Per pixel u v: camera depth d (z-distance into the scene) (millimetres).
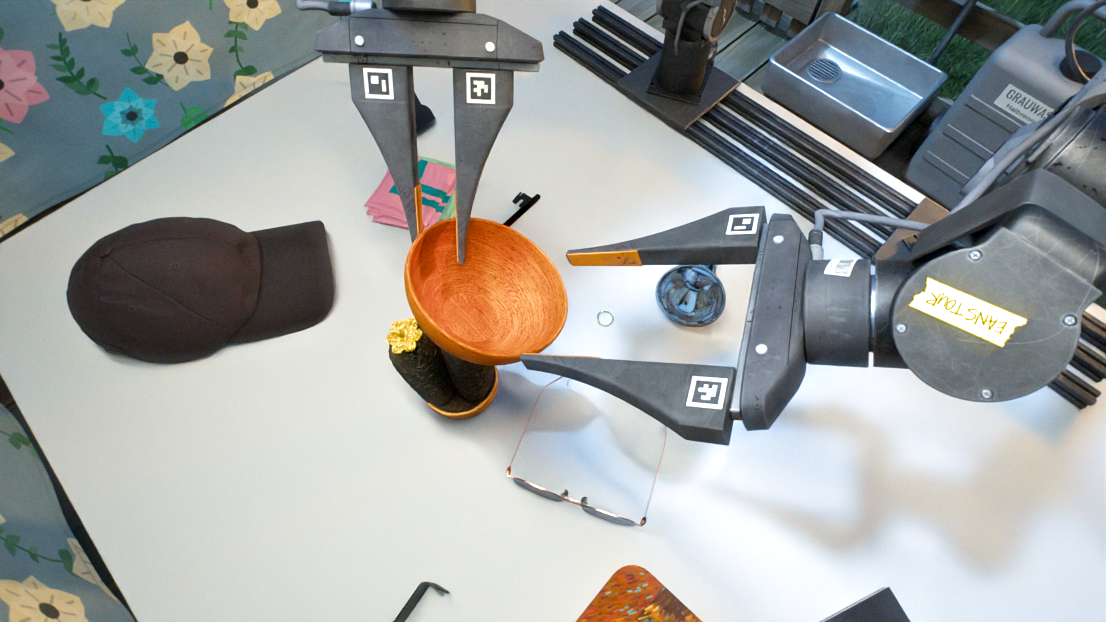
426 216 731
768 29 2084
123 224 746
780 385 280
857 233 713
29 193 732
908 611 535
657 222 744
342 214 752
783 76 1673
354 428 619
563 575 552
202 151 804
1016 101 1355
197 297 599
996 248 208
